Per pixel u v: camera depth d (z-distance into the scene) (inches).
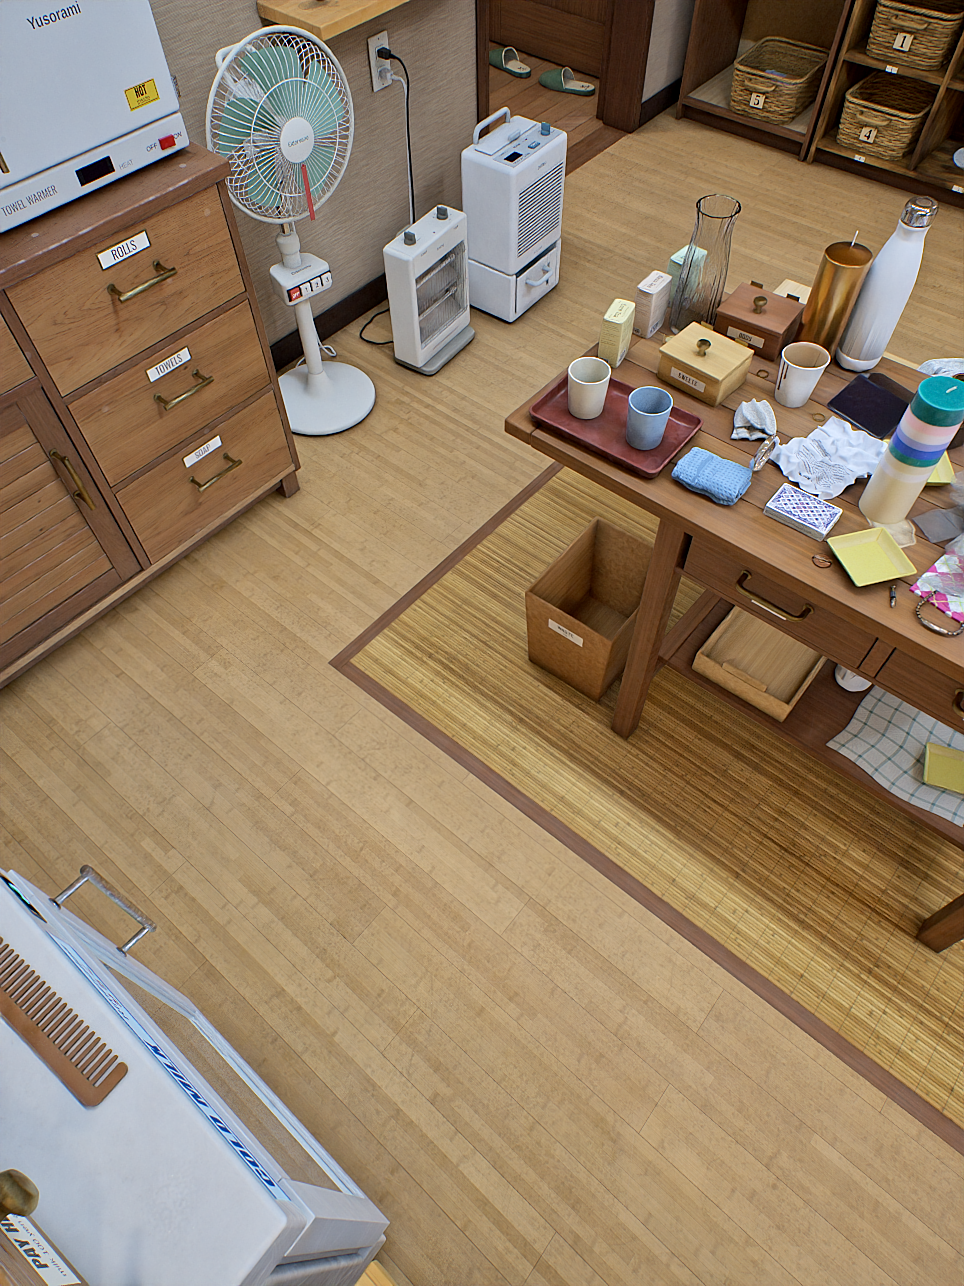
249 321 71.48
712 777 69.28
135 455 69.69
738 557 46.35
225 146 69.01
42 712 73.70
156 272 62.56
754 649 66.73
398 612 79.41
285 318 97.18
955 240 113.32
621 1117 55.53
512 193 91.44
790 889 63.91
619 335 52.53
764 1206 52.83
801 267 110.69
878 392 51.18
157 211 59.71
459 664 75.95
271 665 76.17
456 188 108.00
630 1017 58.92
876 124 115.66
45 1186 25.25
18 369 58.47
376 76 89.37
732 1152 54.41
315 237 94.43
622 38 123.43
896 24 107.66
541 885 64.27
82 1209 24.91
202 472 76.35
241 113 66.28
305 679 75.26
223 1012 59.50
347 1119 55.68
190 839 66.81
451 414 95.45
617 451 49.94
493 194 92.89
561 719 72.60
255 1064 57.61
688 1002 59.44
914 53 109.99
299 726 72.51
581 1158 54.28
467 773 69.73
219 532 85.56
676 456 49.90
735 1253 51.55
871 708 63.76
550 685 74.54
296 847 66.28
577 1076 56.89
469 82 100.38
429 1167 54.12
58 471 65.25
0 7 49.29
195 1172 25.34
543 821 67.21
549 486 88.71
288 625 78.72
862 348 52.30
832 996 59.64
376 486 89.06
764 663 65.96
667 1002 59.45
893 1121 55.35
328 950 61.76
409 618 79.03
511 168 89.79
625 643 69.03
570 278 110.28
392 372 99.85
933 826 58.46
